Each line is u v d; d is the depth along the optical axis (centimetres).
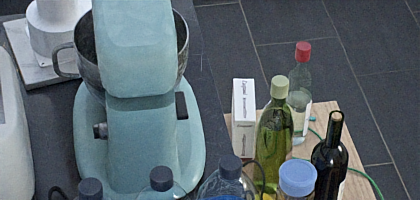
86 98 167.4
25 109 170.2
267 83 307.8
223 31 327.0
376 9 337.4
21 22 185.5
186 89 170.0
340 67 314.2
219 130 167.1
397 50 321.1
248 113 191.2
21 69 175.5
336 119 166.7
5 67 151.0
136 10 137.2
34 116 168.9
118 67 131.1
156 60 131.4
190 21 189.5
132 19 135.7
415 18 333.9
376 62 316.3
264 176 182.8
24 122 149.3
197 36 186.0
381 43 323.6
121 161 147.1
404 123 295.3
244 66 313.8
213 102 172.3
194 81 176.4
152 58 131.2
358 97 303.7
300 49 184.4
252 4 338.4
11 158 141.4
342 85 307.7
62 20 173.0
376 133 291.9
